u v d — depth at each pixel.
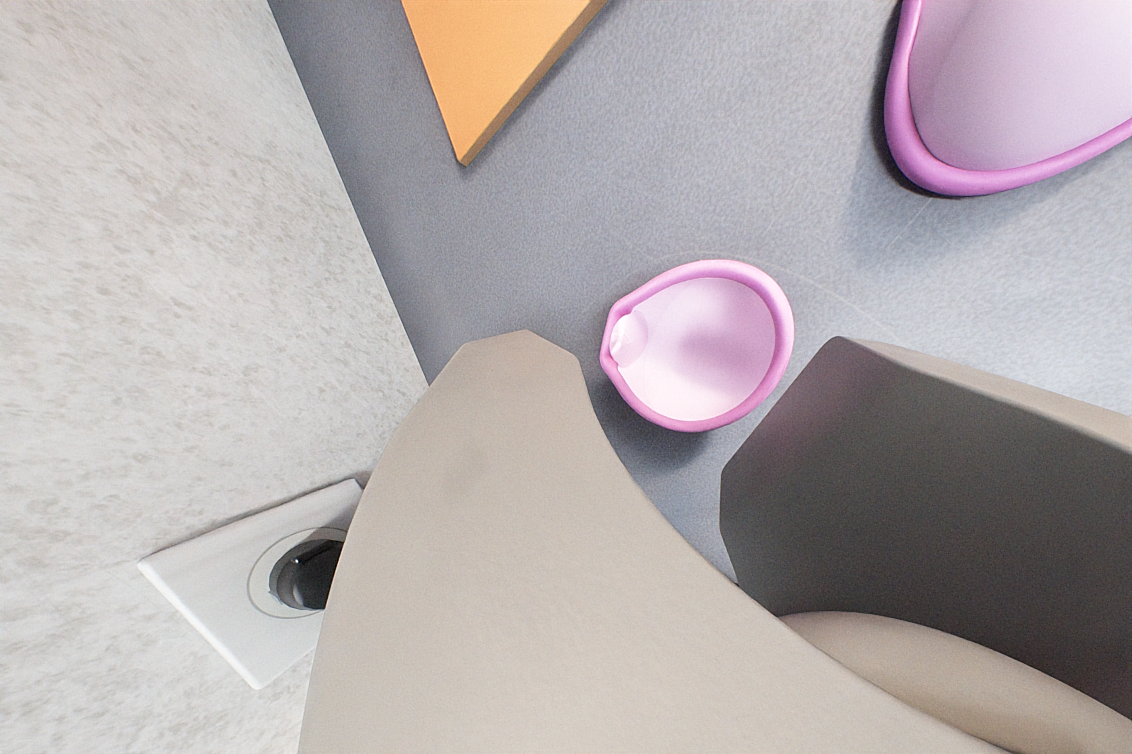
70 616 0.097
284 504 0.144
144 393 0.114
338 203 0.184
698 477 0.156
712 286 0.105
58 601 0.096
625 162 0.115
